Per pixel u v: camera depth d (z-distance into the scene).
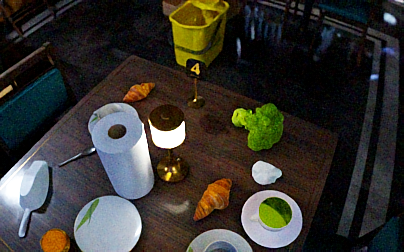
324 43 2.640
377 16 3.106
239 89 2.200
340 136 1.911
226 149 0.929
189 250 0.706
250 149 0.929
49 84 1.137
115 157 0.652
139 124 0.693
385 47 2.661
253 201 0.795
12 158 1.144
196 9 2.370
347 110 2.070
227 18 2.821
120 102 1.063
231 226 0.765
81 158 0.903
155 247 0.726
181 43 2.181
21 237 0.723
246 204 0.784
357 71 2.378
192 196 0.824
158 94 1.089
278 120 0.854
